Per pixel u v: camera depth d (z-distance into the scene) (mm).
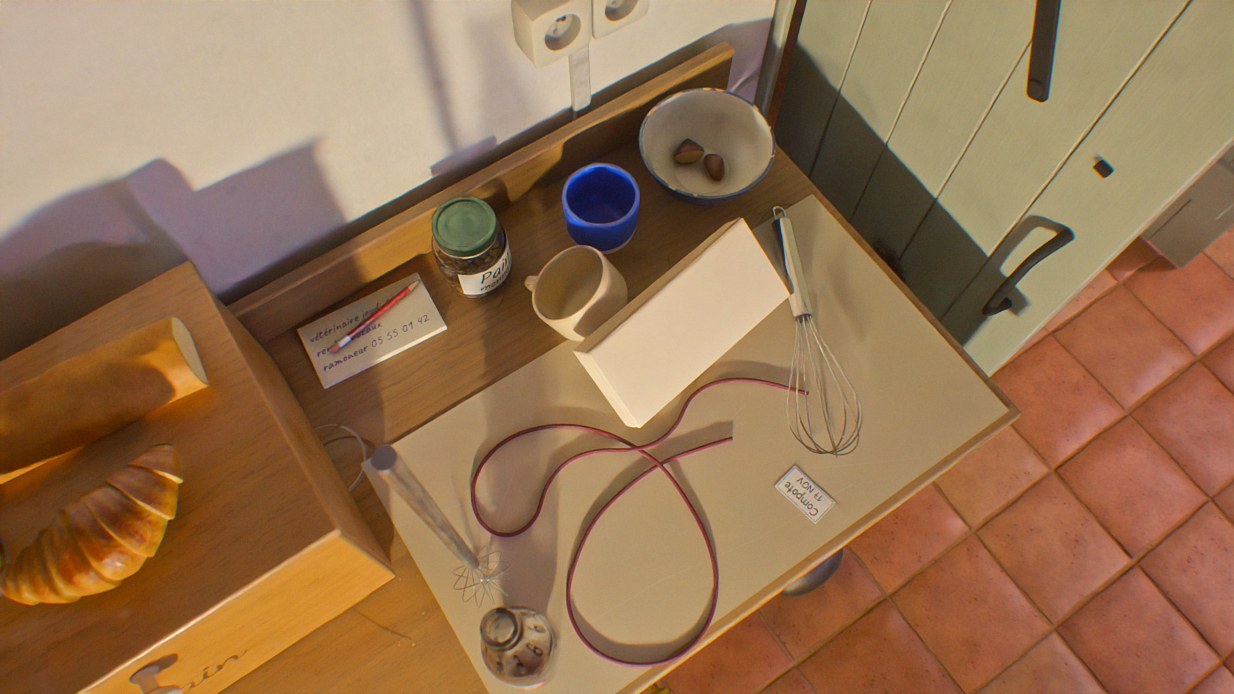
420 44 755
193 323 682
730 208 972
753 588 797
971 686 1572
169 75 635
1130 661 1587
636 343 823
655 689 1058
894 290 925
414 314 912
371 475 846
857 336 903
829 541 815
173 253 781
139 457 596
